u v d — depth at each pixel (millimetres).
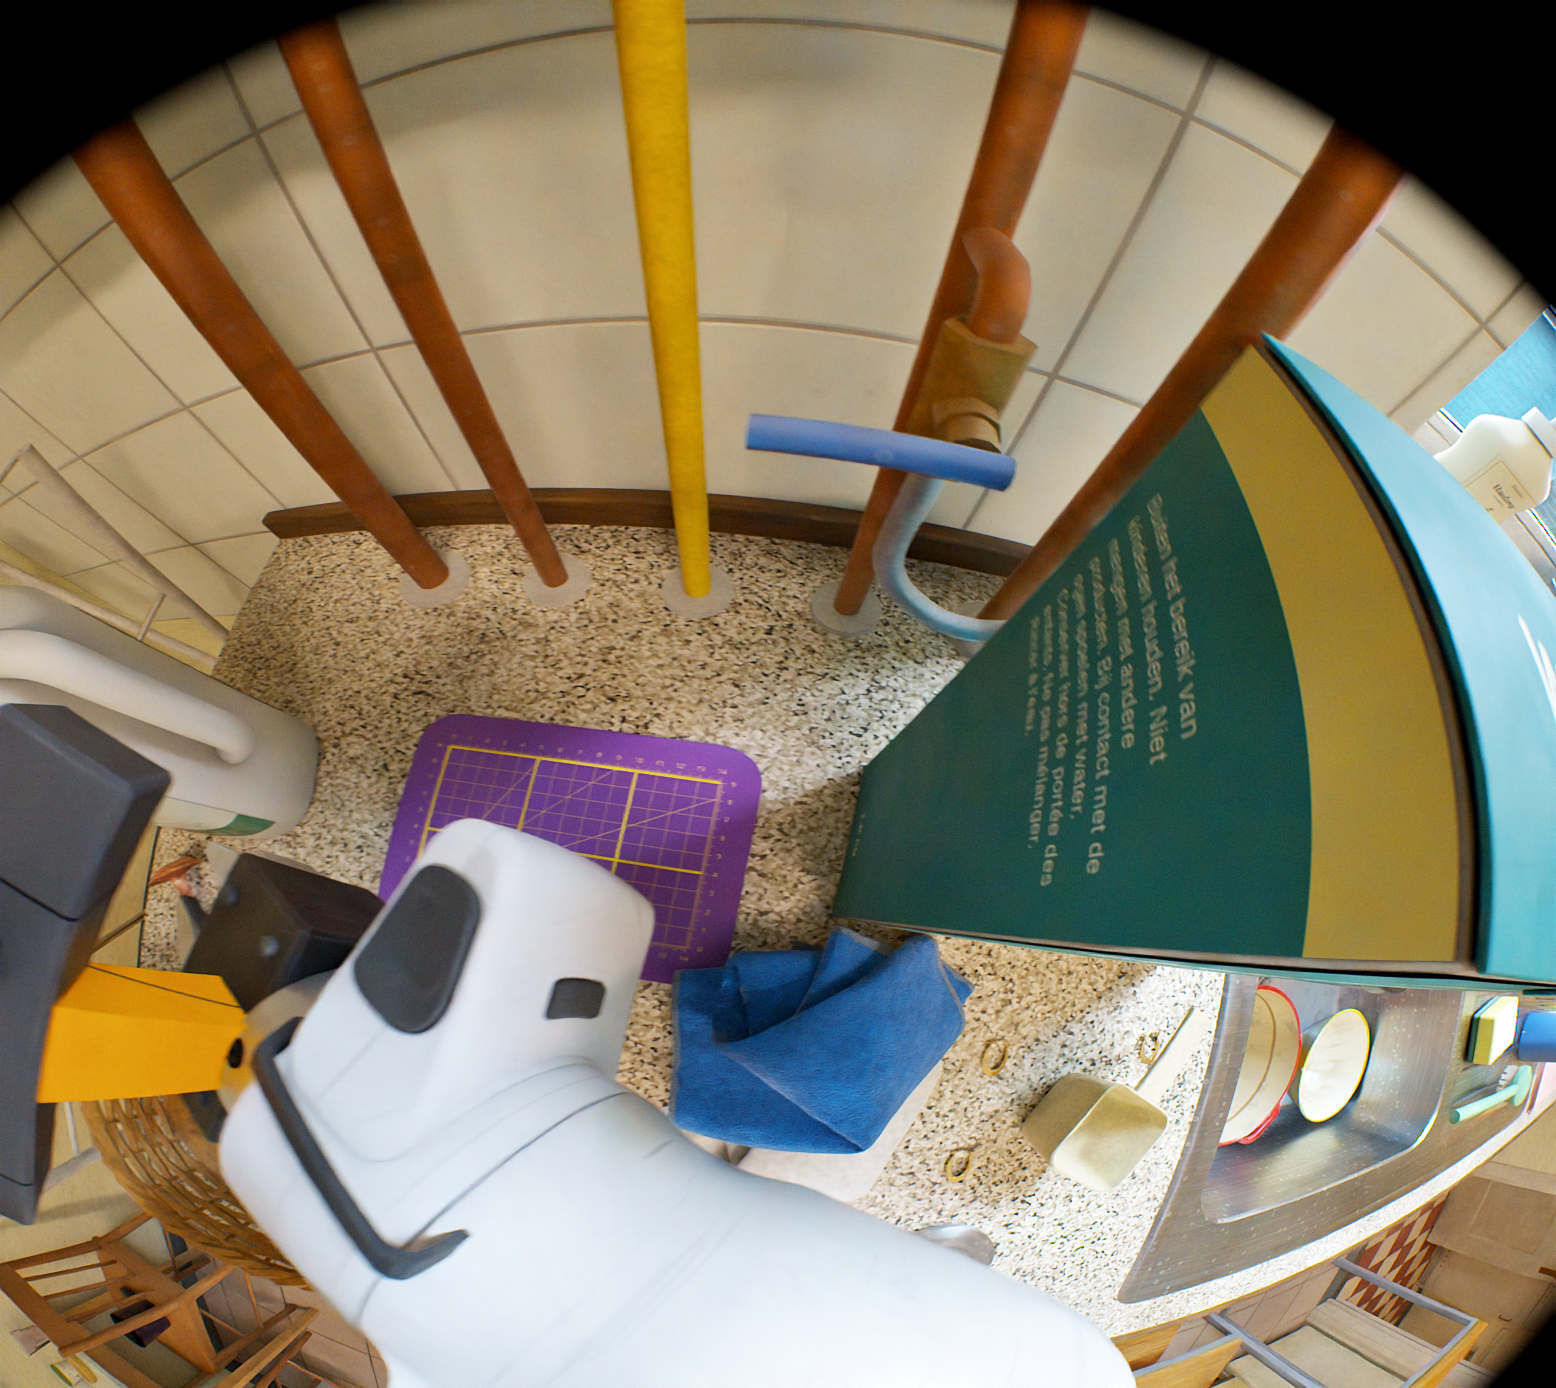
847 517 275
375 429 222
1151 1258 207
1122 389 148
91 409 134
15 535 227
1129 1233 217
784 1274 61
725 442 237
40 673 89
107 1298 440
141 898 1057
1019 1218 224
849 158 72
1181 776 54
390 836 268
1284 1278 189
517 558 302
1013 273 61
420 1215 60
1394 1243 759
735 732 278
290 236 80
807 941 258
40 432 128
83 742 53
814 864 265
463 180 77
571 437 239
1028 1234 221
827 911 261
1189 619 55
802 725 279
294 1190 60
